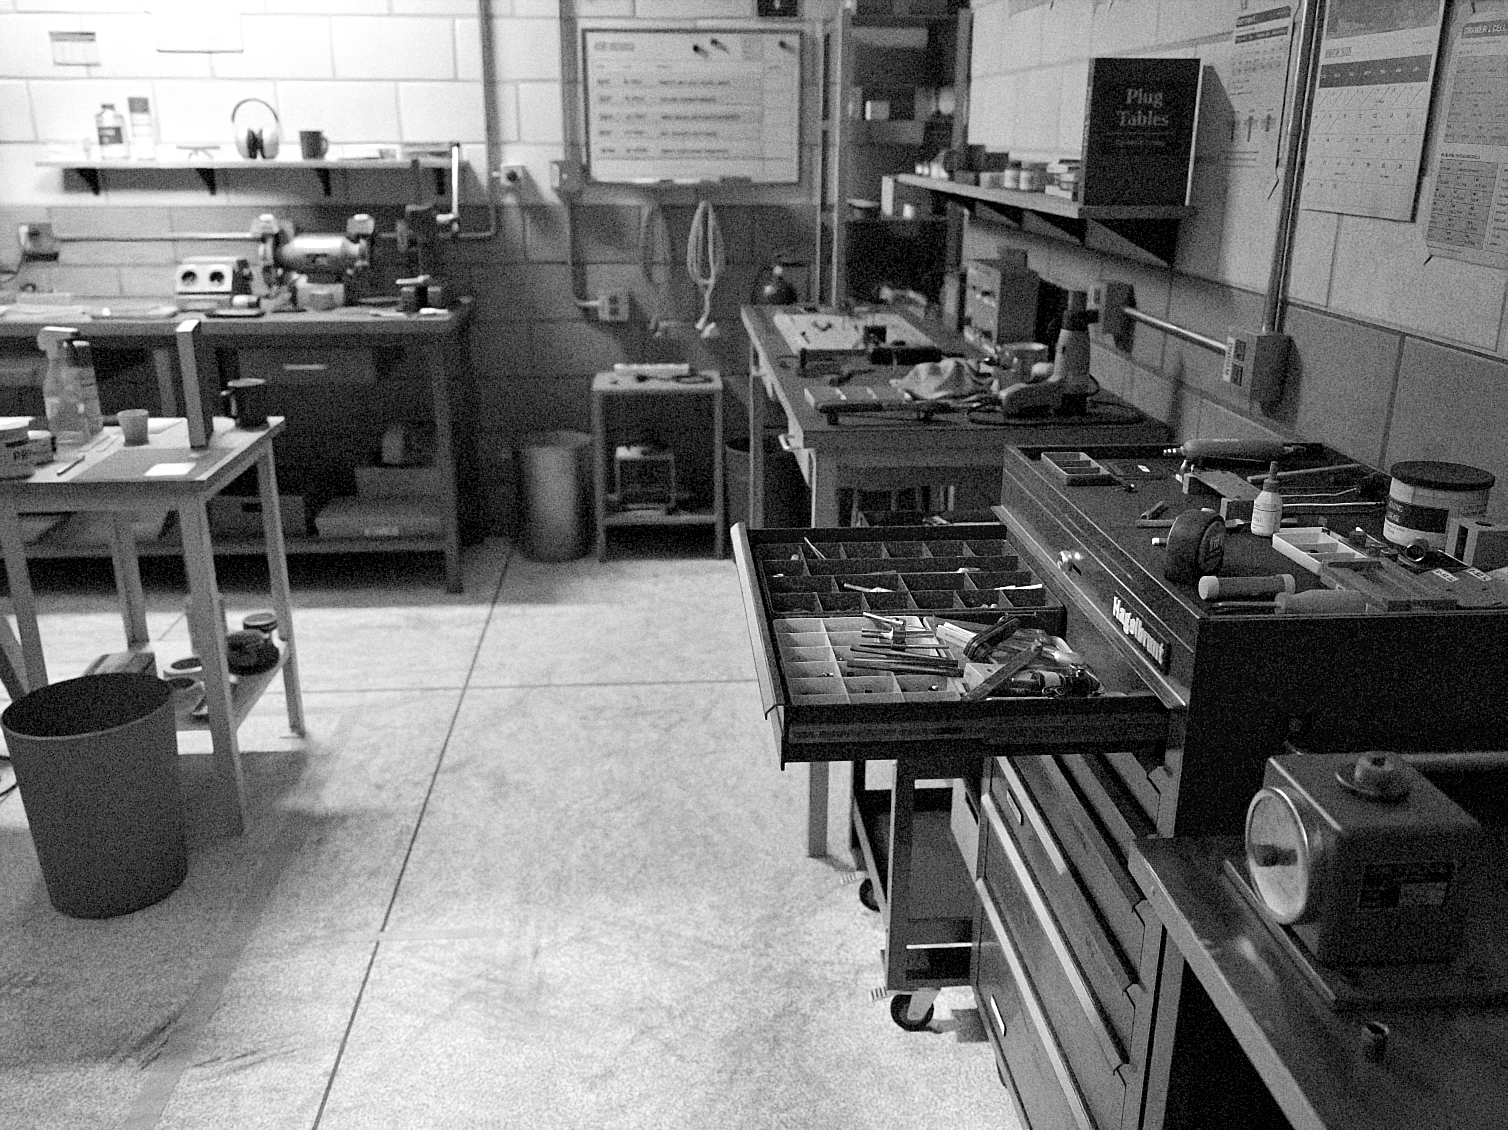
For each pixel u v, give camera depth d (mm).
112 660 2889
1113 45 2736
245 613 4073
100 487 2511
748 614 1445
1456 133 1567
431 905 2543
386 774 3059
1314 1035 902
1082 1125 1483
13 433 2491
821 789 2672
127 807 2443
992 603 1578
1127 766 1348
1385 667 1183
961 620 1511
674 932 2460
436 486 4478
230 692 2730
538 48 4325
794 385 2823
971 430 2420
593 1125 1982
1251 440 1760
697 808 2910
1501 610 1180
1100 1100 1454
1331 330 1873
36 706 2546
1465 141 1550
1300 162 1955
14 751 2386
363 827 2826
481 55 4300
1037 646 1410
